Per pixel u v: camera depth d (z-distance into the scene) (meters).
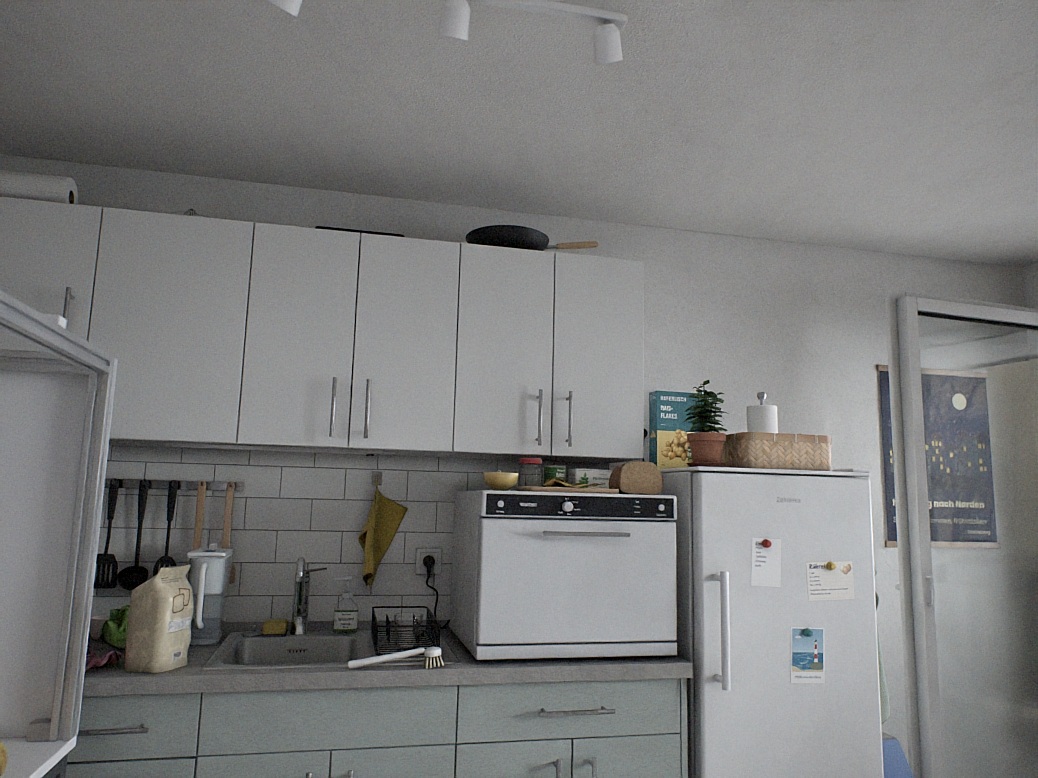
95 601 2.235
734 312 2.866
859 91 1.879
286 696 1.792
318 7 1.607
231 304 2.131
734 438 2.278
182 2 1.602
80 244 2.063
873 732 2.100
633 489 2.103
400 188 2.540
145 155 2.338
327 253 2.213
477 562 1.986
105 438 1.645
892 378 2.743
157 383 2.057
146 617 1.763
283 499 2.395
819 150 2.196
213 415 2.078
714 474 2.104
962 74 1.795
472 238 2.452
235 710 1.763
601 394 2.344
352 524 2.431
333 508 2.425
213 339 2.107
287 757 1.774
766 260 2.930
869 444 2.918
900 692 2.798
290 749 1.778
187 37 1.725
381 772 1.816
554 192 2.542
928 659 2.564
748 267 2.908
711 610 2.043
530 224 2.728
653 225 2.822
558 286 2.363
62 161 2.397
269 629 2.199
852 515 2.182
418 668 1.856
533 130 2.119
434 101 1.977
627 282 2.419
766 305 2.902
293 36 1.711
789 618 2.092
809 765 2.044
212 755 1.745
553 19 1.628
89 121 2.130
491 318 2.299
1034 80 1.813
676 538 2.207
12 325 1.176
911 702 2.576
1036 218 2.664
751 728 2.022
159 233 2.114
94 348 1.536
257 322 2.140
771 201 2.572
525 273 2.344
